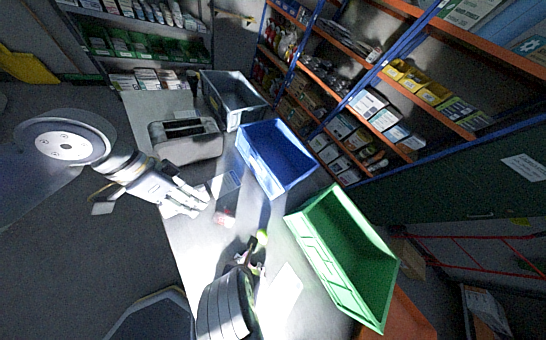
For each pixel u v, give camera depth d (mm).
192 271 414
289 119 2335
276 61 2118
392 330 511
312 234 472
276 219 597
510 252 1289
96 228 956
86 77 1484
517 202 936
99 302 796
